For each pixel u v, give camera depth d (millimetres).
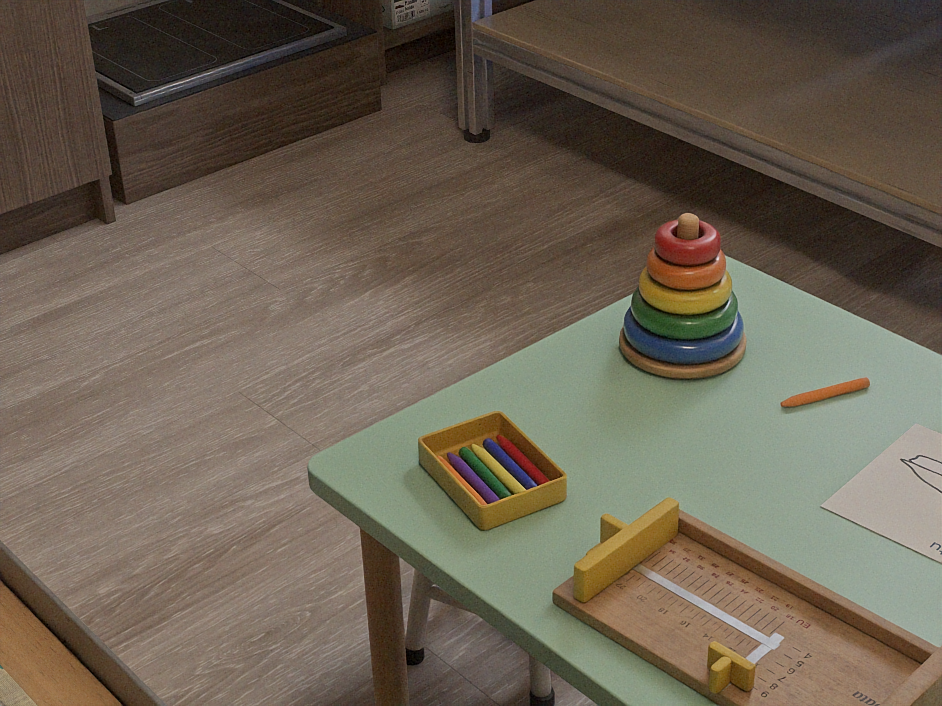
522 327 2377
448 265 2540
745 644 1118
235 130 2838
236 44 2880
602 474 1308
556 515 1264
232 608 1870
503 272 2517
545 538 1241
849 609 1125
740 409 1380
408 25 3169
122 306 2460
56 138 2537
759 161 2387
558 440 1349
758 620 1138
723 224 2631
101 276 2540
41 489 2073
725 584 1172
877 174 2248
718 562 1193
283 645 1815
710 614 1145
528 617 1165
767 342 1469
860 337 1472
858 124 2388
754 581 1174
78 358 2337
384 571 1371
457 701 1733
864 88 2499
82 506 2040
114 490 2067
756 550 1182
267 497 2046
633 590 1169
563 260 2544
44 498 2057
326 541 1969
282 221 2681
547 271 2516
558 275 2504
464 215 2682
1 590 687
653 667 1118
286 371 2294
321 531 1986
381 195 2752
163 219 2699
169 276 2534
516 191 2751
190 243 2625
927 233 2196
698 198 2711
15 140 2490
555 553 1225
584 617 1155
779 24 2735
